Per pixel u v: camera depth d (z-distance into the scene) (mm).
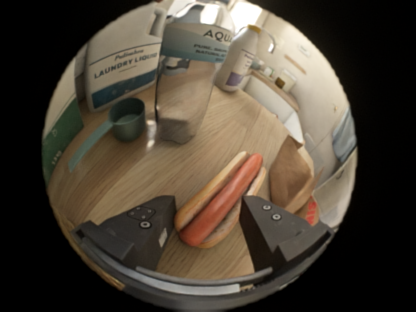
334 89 267
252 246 53
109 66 98
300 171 131
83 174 98
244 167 130
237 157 140
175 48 61
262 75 673
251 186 129
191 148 165
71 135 101
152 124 169
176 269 79
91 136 95
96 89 111
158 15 72
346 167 371
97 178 106
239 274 82
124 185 116
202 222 84
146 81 193
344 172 418
